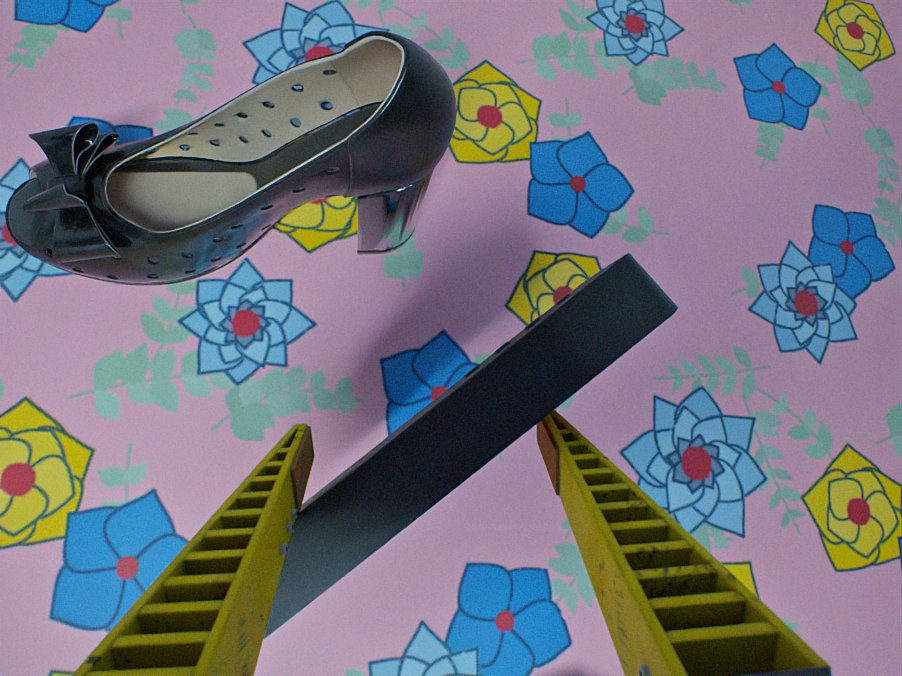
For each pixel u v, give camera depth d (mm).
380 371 362
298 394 352
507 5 435
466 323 377
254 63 394
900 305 432
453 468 180
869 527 390
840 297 425
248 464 339
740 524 376
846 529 387
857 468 398
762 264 421
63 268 332
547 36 435
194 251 318
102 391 335
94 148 319
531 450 366
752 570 371
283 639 322
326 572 178
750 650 108
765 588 370
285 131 329
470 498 354
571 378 181
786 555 377
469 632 338
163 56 385
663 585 124
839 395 408
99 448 329
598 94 430
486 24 429
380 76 296
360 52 275
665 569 125
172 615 121
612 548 133
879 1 497
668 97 440
